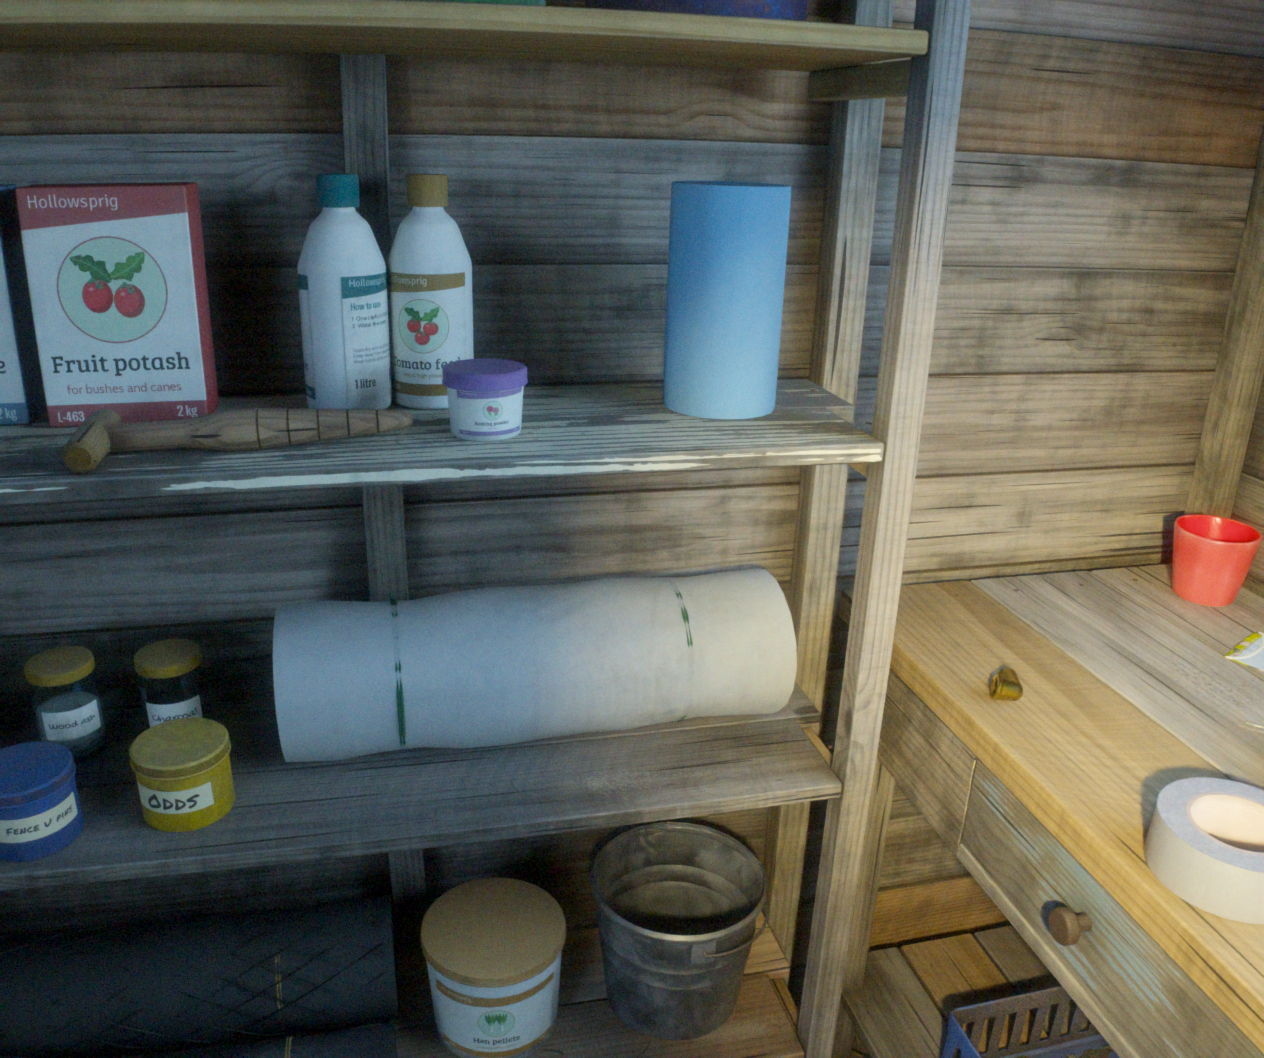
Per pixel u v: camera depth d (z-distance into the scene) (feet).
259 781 3.487
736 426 3.267
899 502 3.221
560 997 4.281
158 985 3.711
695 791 3.512
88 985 3.667
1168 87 4.046
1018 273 4.176
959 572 4.634
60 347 3.000
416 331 3.268
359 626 3.430
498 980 3.743
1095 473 4.617
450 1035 3.940
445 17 2.449
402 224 3.233
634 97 3.615
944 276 4.107
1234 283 4.421
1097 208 4.167
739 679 3.656
